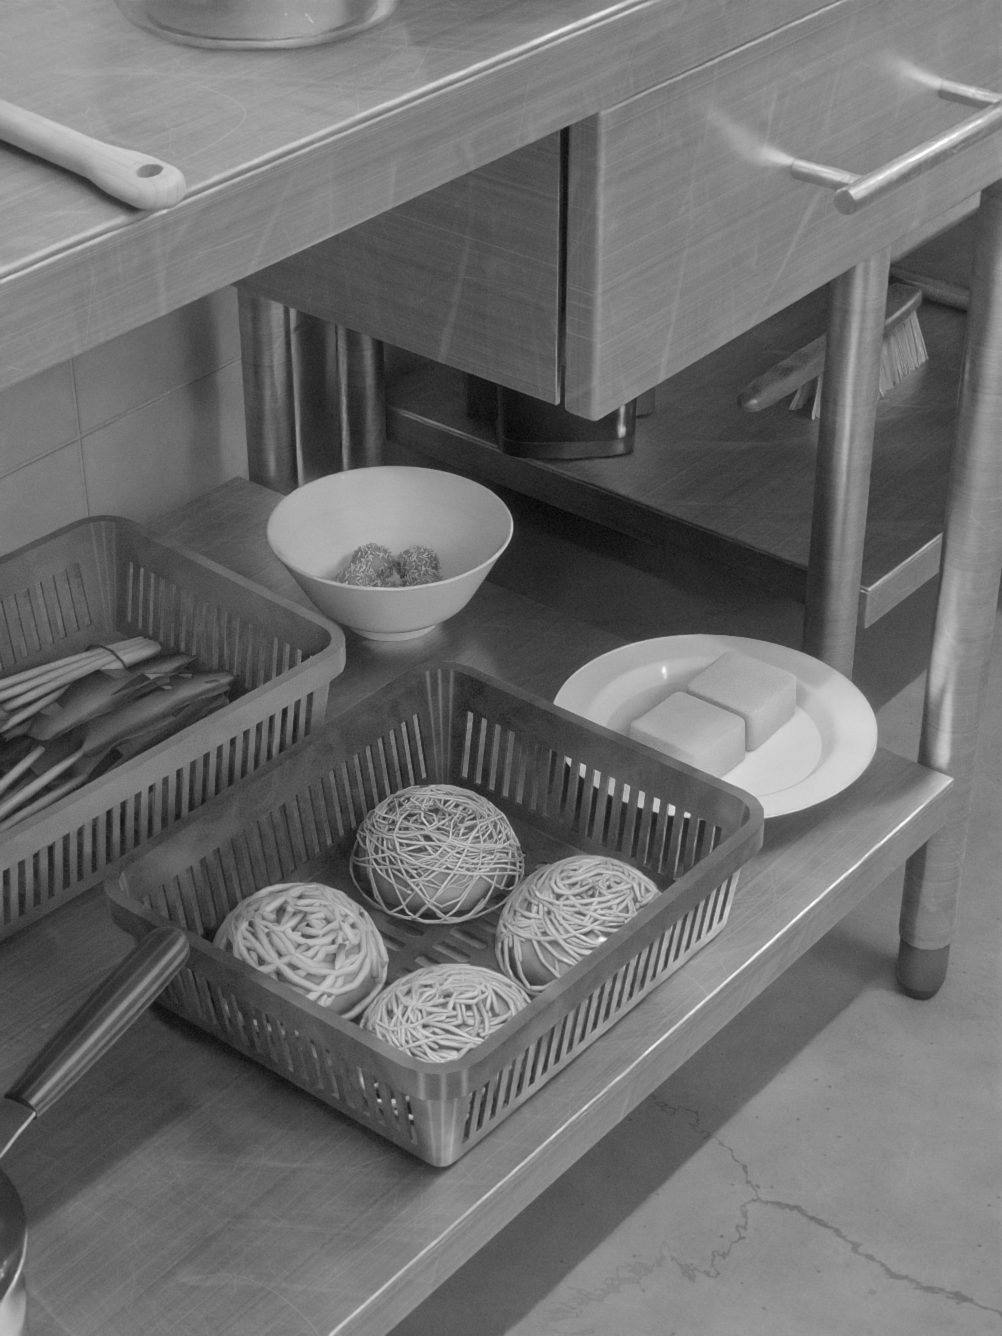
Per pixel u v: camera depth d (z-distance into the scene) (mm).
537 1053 1313
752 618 2115
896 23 1129
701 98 1023
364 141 855
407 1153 1301
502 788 1539
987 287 1407
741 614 2120
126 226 780
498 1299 1479
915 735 1969
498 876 1462
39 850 1427
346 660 1696
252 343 1840
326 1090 1319
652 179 1016
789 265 1129
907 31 1139
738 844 1383
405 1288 1240
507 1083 1325
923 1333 1456
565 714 1491
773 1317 1467
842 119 1121
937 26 1160
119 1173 1289
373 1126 1307
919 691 2021
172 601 1760
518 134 923
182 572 1653
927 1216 1535
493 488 2294
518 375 1069
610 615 2119
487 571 1679
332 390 2055
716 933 1443
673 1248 1513
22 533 1827
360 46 907
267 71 885
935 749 1583
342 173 852
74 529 1677
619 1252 1510
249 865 1506
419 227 1069
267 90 869
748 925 1457
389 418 2020
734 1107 1616
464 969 1364
